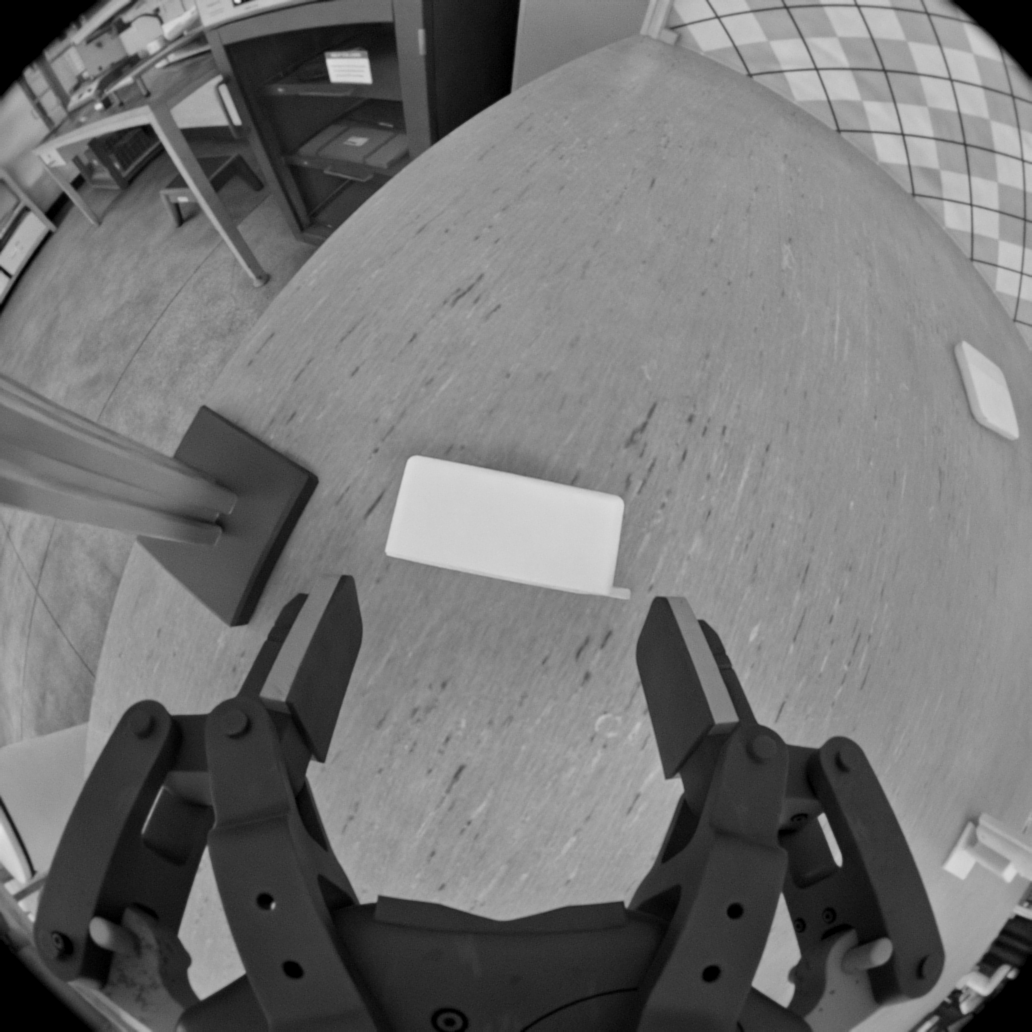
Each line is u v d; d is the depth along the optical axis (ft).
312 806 0.192
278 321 0.475
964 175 0.492
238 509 0.401
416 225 0.512
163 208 3.646
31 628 2.696
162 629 0.406
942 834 0.447
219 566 0.390
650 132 0.598
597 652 0.453
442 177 0.531
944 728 0.481
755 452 0.504
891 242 0.650
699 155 0.600
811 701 0.466
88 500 0.196
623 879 0.412
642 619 0.462
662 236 0.546
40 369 3.134
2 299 2.893
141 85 0.850
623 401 0.496
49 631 2.755
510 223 0.524
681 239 0.549
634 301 0.520
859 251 0.614
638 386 0.501
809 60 0.541
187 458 0.402
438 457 0.468
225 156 3.002
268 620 0.425
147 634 0.402
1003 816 0.466
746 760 0.182
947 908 0.406
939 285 0.660
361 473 0.458
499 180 0.538
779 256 0.570
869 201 0.674
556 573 0.331
